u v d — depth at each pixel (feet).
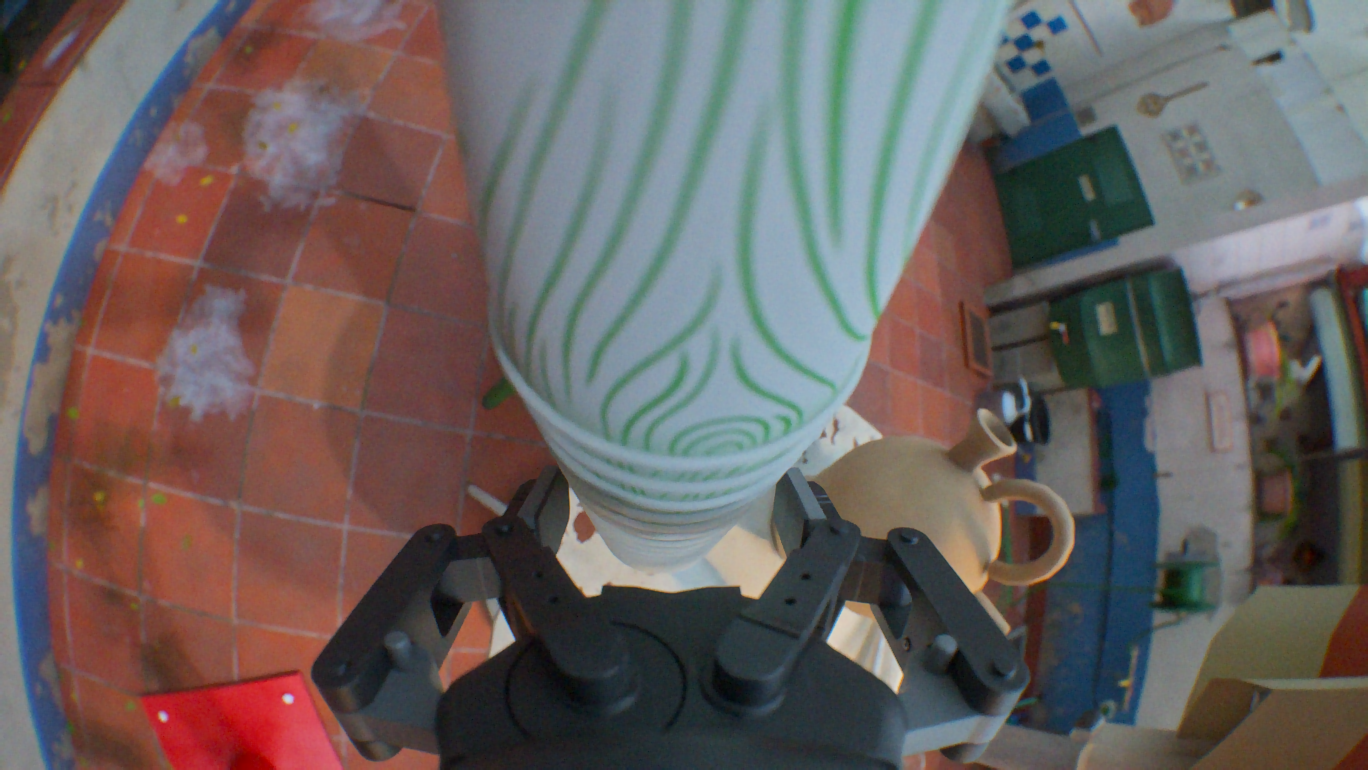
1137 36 5.816
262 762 1.954
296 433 2.654
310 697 2.347
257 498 2.439
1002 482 1.084
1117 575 6.540
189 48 1.844
